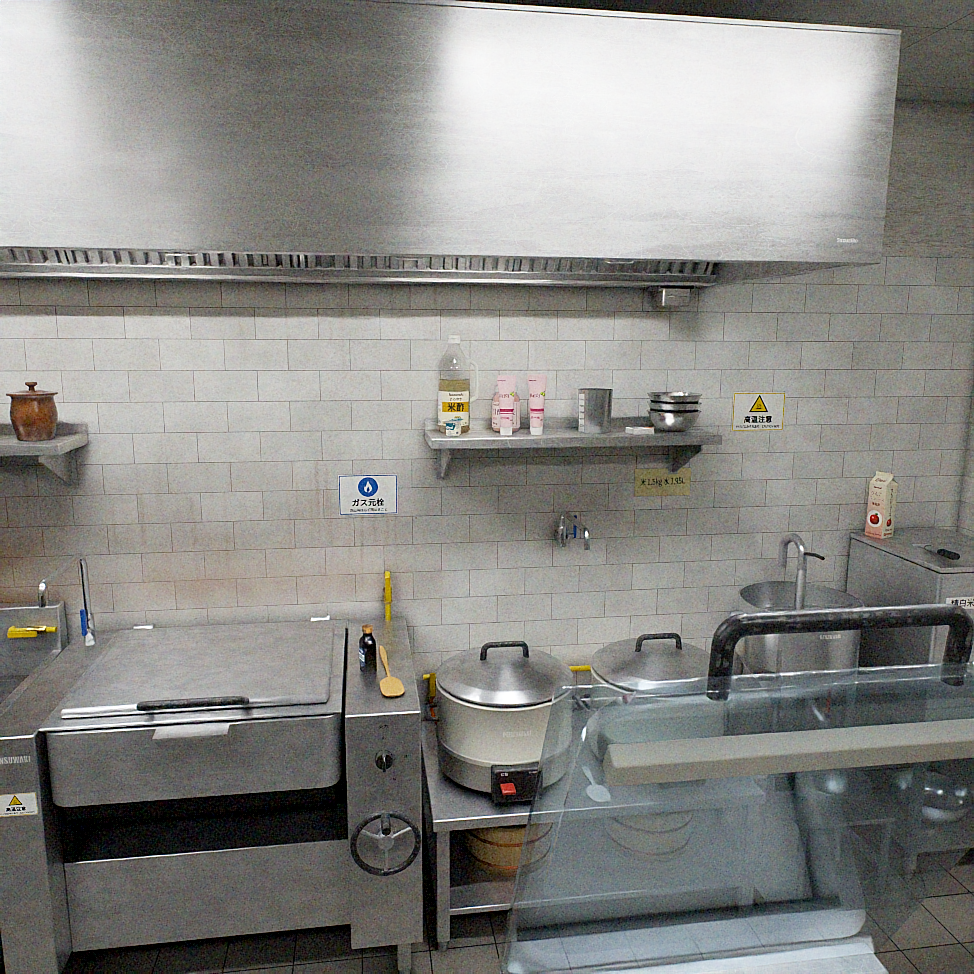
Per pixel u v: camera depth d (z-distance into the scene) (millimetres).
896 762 573
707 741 550
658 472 2875
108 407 2565
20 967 2071
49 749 1998
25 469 2561
